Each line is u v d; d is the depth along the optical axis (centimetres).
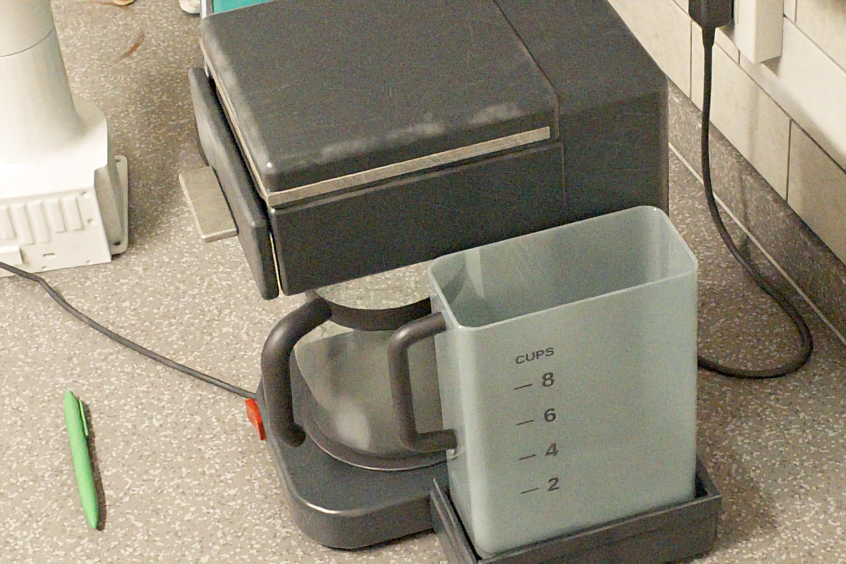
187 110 166.3
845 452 128.0
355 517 122.0
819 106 131.4
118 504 129.6
